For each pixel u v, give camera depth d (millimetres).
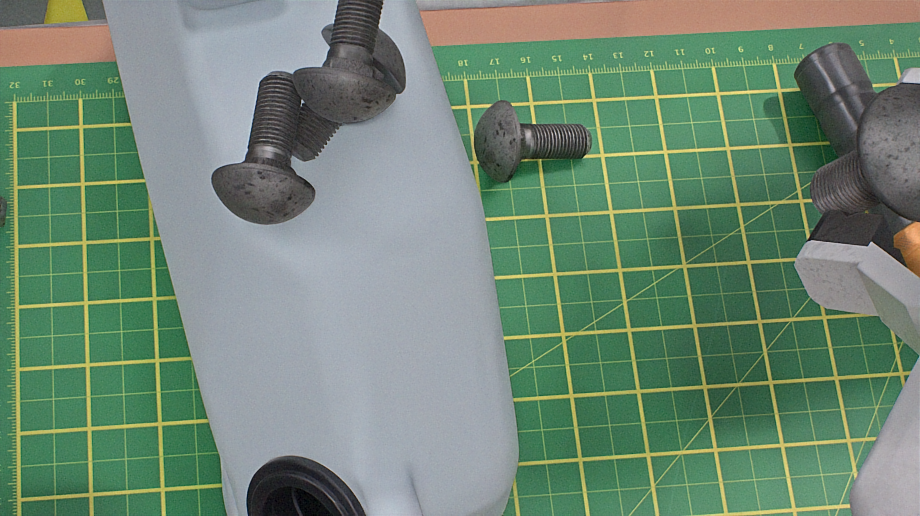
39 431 791
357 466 685
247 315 682
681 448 807
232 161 678
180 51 701
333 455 687
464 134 863
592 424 809
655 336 828
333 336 670
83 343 809
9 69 861
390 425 683
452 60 879
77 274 822
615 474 801
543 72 879
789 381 823
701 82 883
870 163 477
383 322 674
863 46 897
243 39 698
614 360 822
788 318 836
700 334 830
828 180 506
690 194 858
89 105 856
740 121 876
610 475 800
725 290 839
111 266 824
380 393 679
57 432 792
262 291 675
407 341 679
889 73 892
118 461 788
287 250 666
